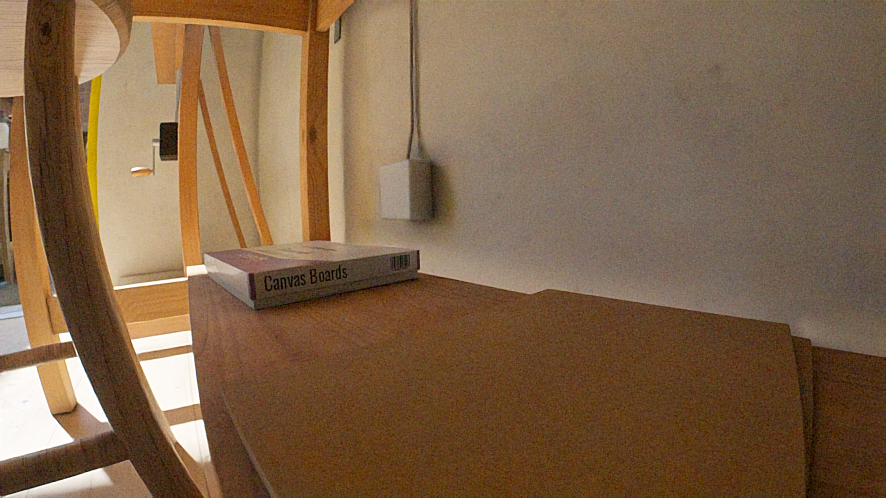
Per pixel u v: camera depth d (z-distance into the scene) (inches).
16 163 11.92
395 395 4.95
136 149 41.44
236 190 52.62
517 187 15.06
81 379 18.92
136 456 5.72
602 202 12.15
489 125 15.83
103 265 11.08
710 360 5.20
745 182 8.30
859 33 4.73
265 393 4.83
